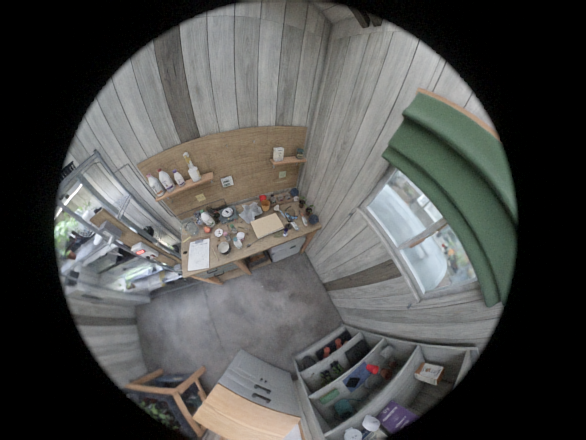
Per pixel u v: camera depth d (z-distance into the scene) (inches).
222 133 22.84
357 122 18.20
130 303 28.78
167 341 32.00
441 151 6.48
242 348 41.13
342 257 41.56
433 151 7.51
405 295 19.02
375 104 12.47
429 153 8.13
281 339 46.34
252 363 33.07
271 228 41.31
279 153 33.08
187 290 52.48
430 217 85.23
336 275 48.65
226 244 35.92
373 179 21.63
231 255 35.21
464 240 5.95
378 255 26.19
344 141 23.99
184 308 46.36
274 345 44.16
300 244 60.93
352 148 23.00
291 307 56.47
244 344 42.57
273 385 23.21
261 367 32.69
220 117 19.57
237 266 44.10
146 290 39.89
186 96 11.45
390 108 10.68
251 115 22.51
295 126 29.31
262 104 20.93
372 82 9.72
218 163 29.28
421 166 9.82
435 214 83.92
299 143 35.19
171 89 8.32
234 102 17.91
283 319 52.52
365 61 7.17
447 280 64.57
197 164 25.96
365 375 16.31
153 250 20.78
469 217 4.96
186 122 16.18
